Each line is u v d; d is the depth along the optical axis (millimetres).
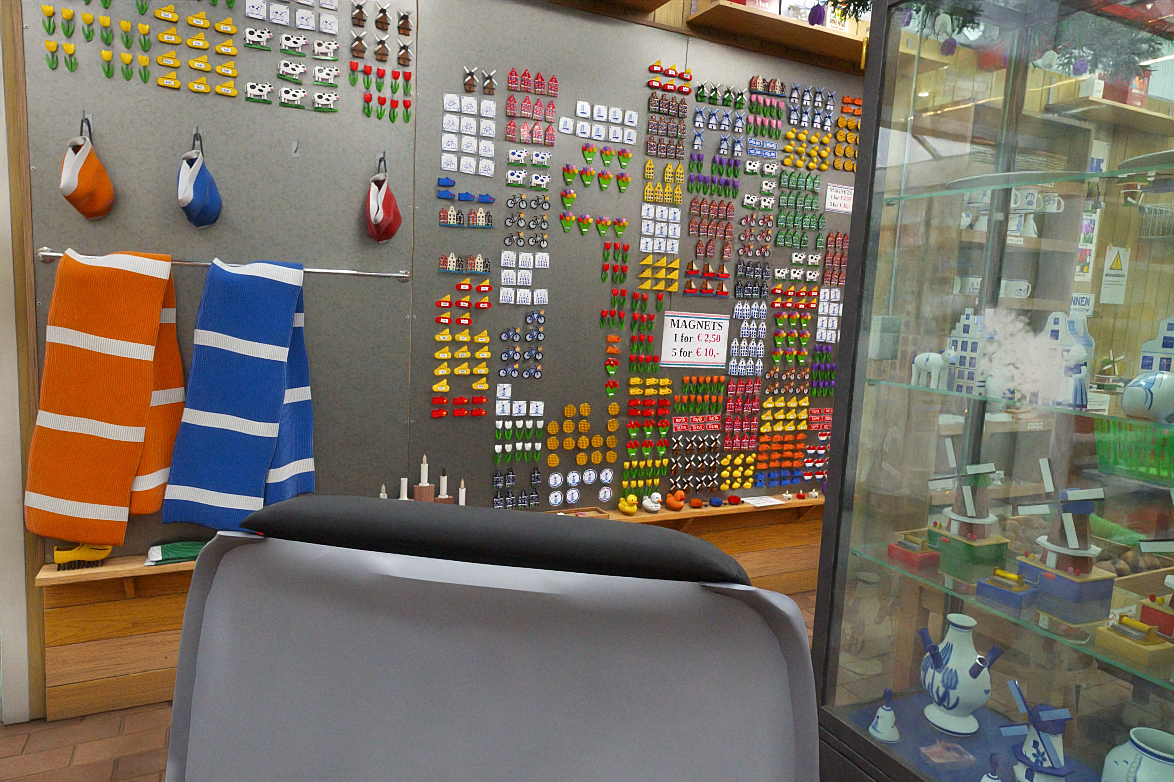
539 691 319
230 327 2061
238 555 344
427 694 327
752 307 2968
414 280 2377
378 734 333
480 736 325
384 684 331
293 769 345
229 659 356
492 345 2520
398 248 2343
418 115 2317
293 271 2128
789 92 2920
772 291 3001
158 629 2180
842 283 3158
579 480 2727
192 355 2062
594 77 2556
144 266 1962
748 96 2840
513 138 2449
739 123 2827
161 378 2071
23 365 1979
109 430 1971
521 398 2592
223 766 358
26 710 2084
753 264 2954
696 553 302
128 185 2013
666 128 2704
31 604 2058
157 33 1998
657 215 2727
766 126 2894
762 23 2673
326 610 335
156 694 2201
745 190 2891
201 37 2034
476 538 315
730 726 320
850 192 3120
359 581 322
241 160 2121
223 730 358
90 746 1994
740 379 2992
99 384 1947
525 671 319
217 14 2052
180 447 2084
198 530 2198
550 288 2586
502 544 313
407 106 2288
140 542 2137
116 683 2151
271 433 2149
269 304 2097
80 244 1984
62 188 1825
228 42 2062
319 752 341
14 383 1973
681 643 315
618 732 319
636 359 2775
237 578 350
